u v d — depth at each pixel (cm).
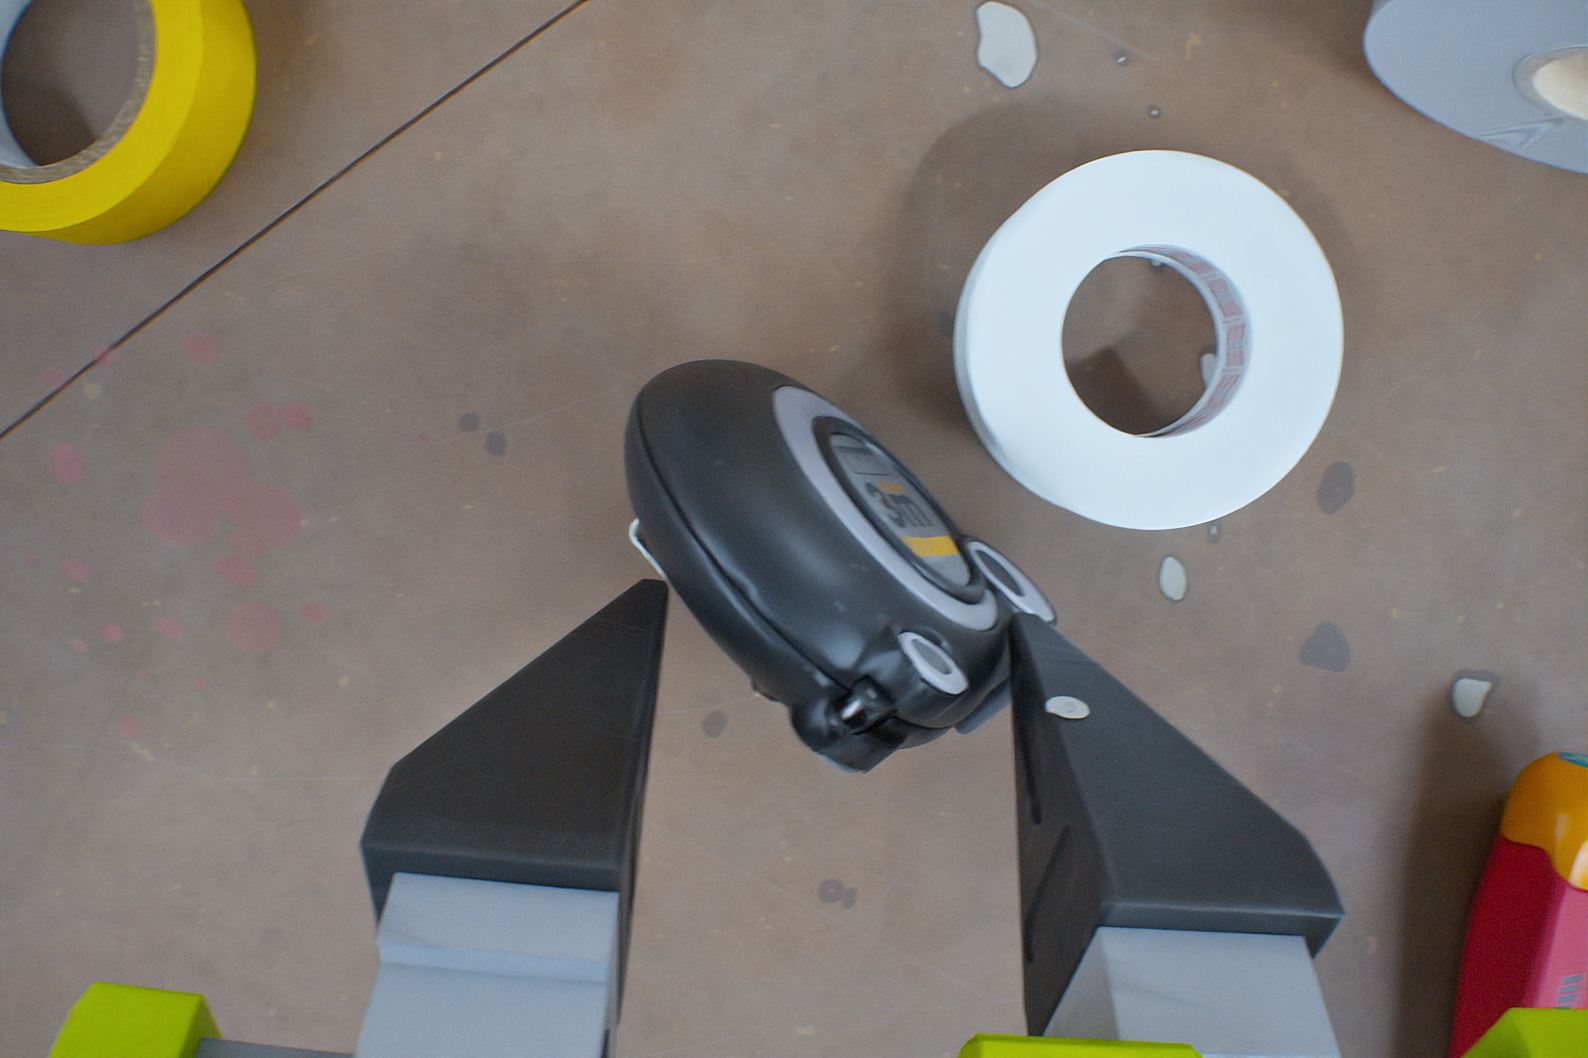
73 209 18.6
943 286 20.4
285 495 21.0
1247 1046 11.5
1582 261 20.1
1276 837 13.3
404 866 12.0
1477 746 21.1
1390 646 20.9
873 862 21.5
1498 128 19.2
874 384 20.6
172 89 18.3
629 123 20.2
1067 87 20.0
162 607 21.2
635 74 20.1
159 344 20.7
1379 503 20.7
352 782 21.5
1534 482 20.6
